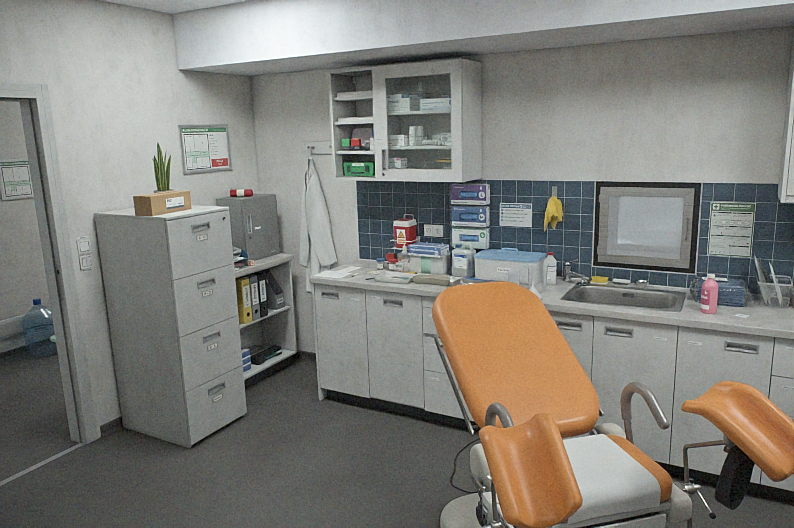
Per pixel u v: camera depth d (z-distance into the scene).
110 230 3.540
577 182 3.596
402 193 4.188
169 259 3.340
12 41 3.130
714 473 2.983
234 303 3.786
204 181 4.323
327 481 3.192
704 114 3.214
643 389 2.125
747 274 3.253
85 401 3.625
